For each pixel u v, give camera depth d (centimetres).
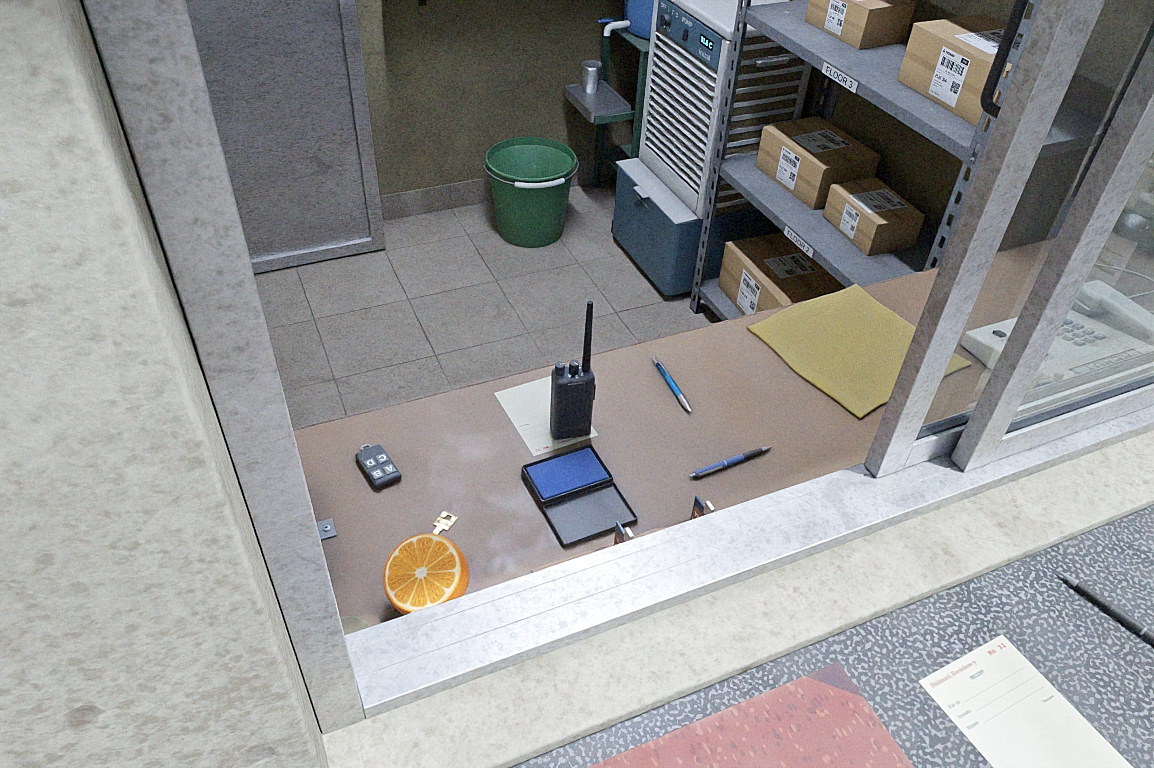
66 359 32.0
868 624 80.3
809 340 145.7
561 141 321.8
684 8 242.5
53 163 27.6
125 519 37.9
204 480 38.3
